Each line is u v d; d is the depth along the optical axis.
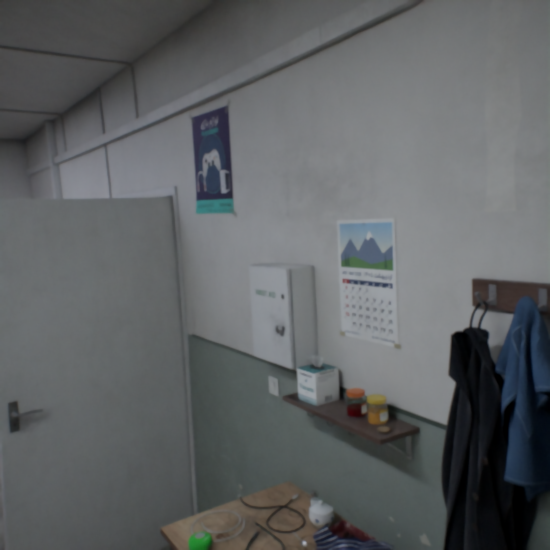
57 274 3.040
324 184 2.196
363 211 2.024
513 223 1.541
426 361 1.849
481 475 1.535
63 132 5.346
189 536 2.250
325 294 2.263
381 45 1.879
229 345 3.024
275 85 2.407
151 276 3.378
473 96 1.608
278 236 2.508
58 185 5.708
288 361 2.296
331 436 2.332
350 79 2.016
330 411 2.087
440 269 1.760
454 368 1.543
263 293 2.406
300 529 2.248
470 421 1.539
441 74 1.691
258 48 2.487
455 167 1.677
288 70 2.319
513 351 1.438
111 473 3.294
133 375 3.340
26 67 3.797
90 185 4.883
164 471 3.507
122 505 3.349
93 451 3.219
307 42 2.134
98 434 3.231
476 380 1.551
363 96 1.969
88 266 3.140
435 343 1.809
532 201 1.492
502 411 1.449
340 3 2.025
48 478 3.078
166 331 3.460
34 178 6.718
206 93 2.848
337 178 2.127
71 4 2.758
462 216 1.673
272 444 2.745
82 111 4.807
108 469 3.281
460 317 1.716
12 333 2.922
